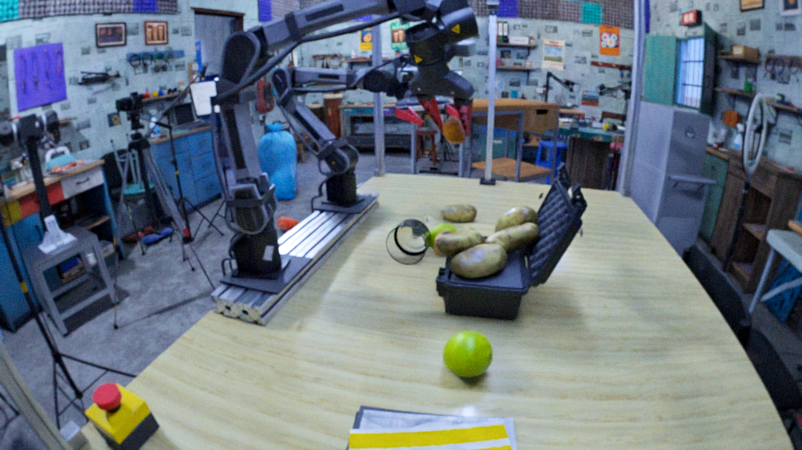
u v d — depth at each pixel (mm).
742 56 1837
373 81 880
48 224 1547
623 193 1240
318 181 4247
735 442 313
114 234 2385
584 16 4226
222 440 393
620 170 2286
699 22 2617
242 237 674
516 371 511
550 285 723
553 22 4403
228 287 664
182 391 461
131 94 1477
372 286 740
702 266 808
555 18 4352
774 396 640
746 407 357
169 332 1716
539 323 612
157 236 2727
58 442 297
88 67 2211
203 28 5710
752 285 1792
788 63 1440
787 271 1500
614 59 4351
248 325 618
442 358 546
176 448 369
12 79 1552
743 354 458
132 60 2630
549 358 530
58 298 1885
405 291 722
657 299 646
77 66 2103
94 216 2300
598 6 4128
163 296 2027
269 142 3440
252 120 4580
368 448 394
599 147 3163
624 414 410
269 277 673
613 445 368
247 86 539
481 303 619
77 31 2004
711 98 2657
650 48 3618
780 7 1364
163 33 2908
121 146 2714
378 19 521
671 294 657
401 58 852
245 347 563
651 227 980
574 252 853
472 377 506
